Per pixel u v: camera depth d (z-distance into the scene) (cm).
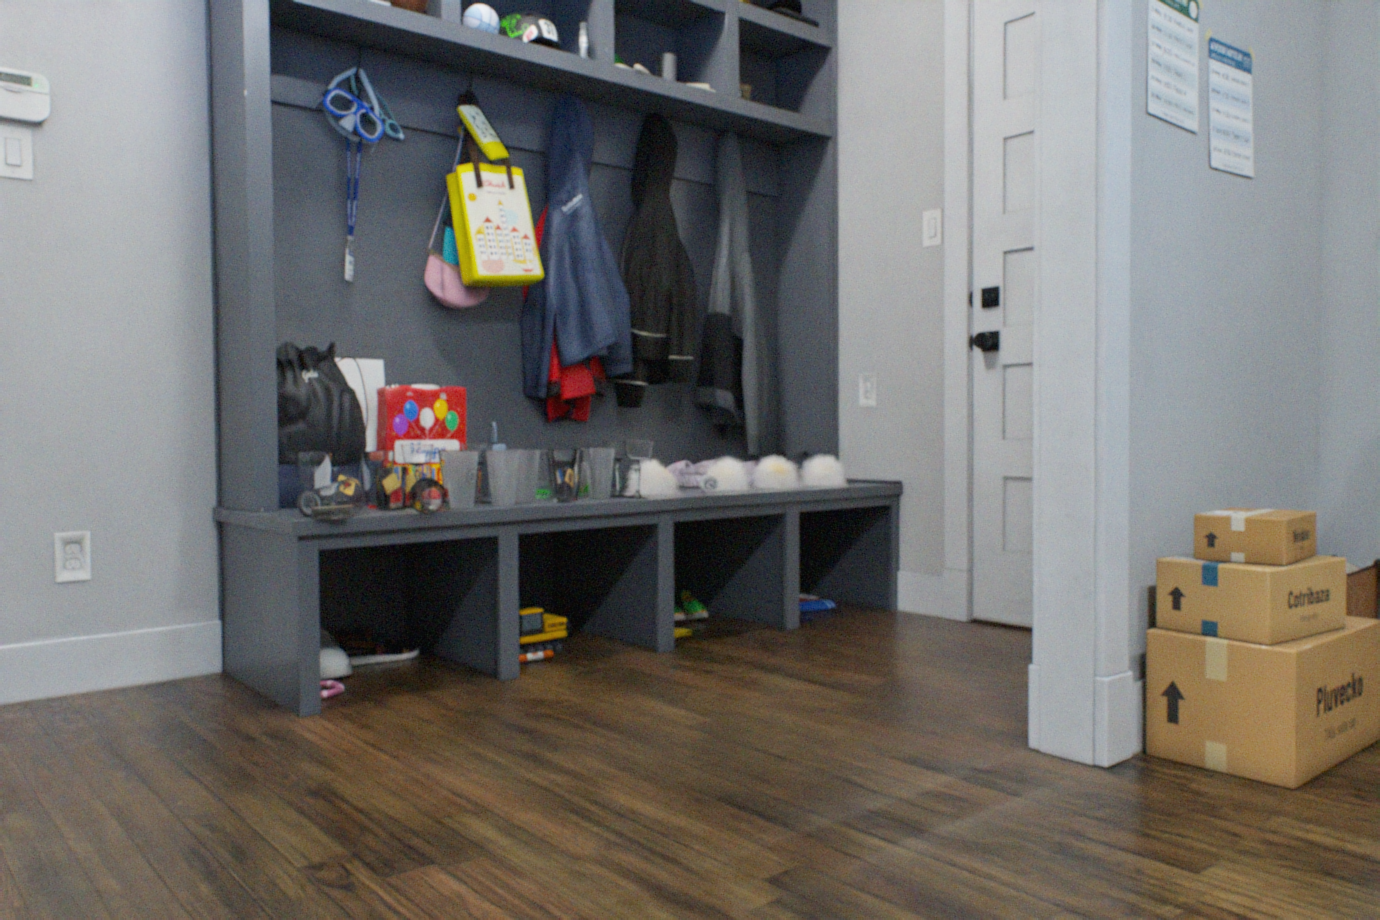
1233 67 235.3
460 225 317.0
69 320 264.2
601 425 366.2
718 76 366.7
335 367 289.4
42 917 142.5
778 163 415.9
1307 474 266.4
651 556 312.5
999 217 342.0
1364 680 211.2
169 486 279.5
